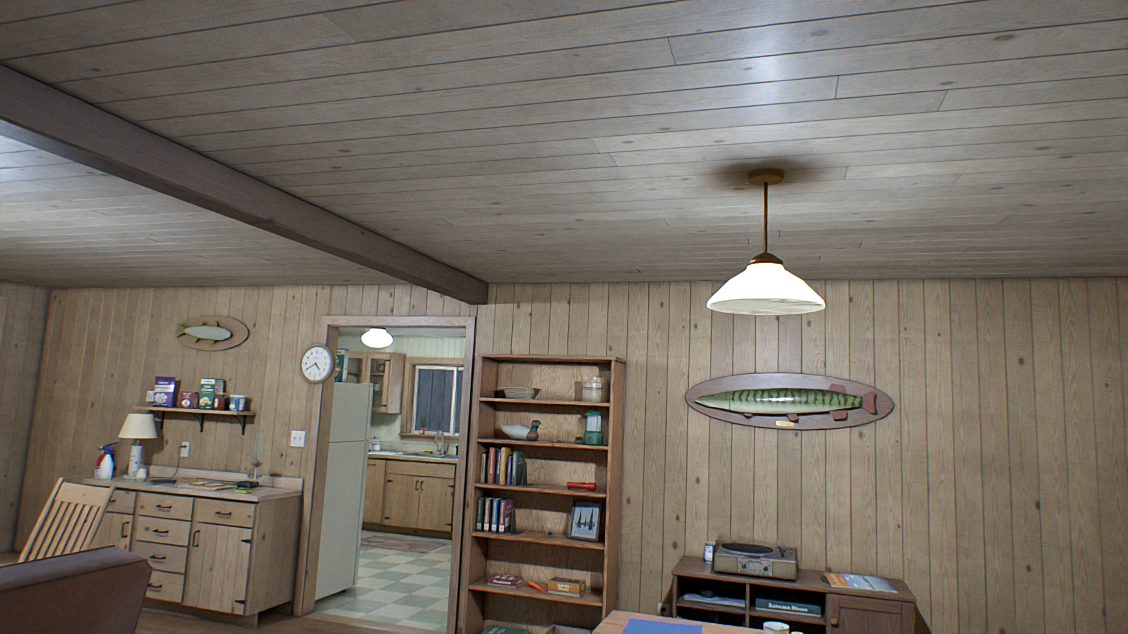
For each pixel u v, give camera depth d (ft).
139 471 16.972
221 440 17.764
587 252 12.493
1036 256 11.289
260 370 17.711
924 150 7.153
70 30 5.533
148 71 6.180
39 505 19.277
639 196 9.115
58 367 19.797
